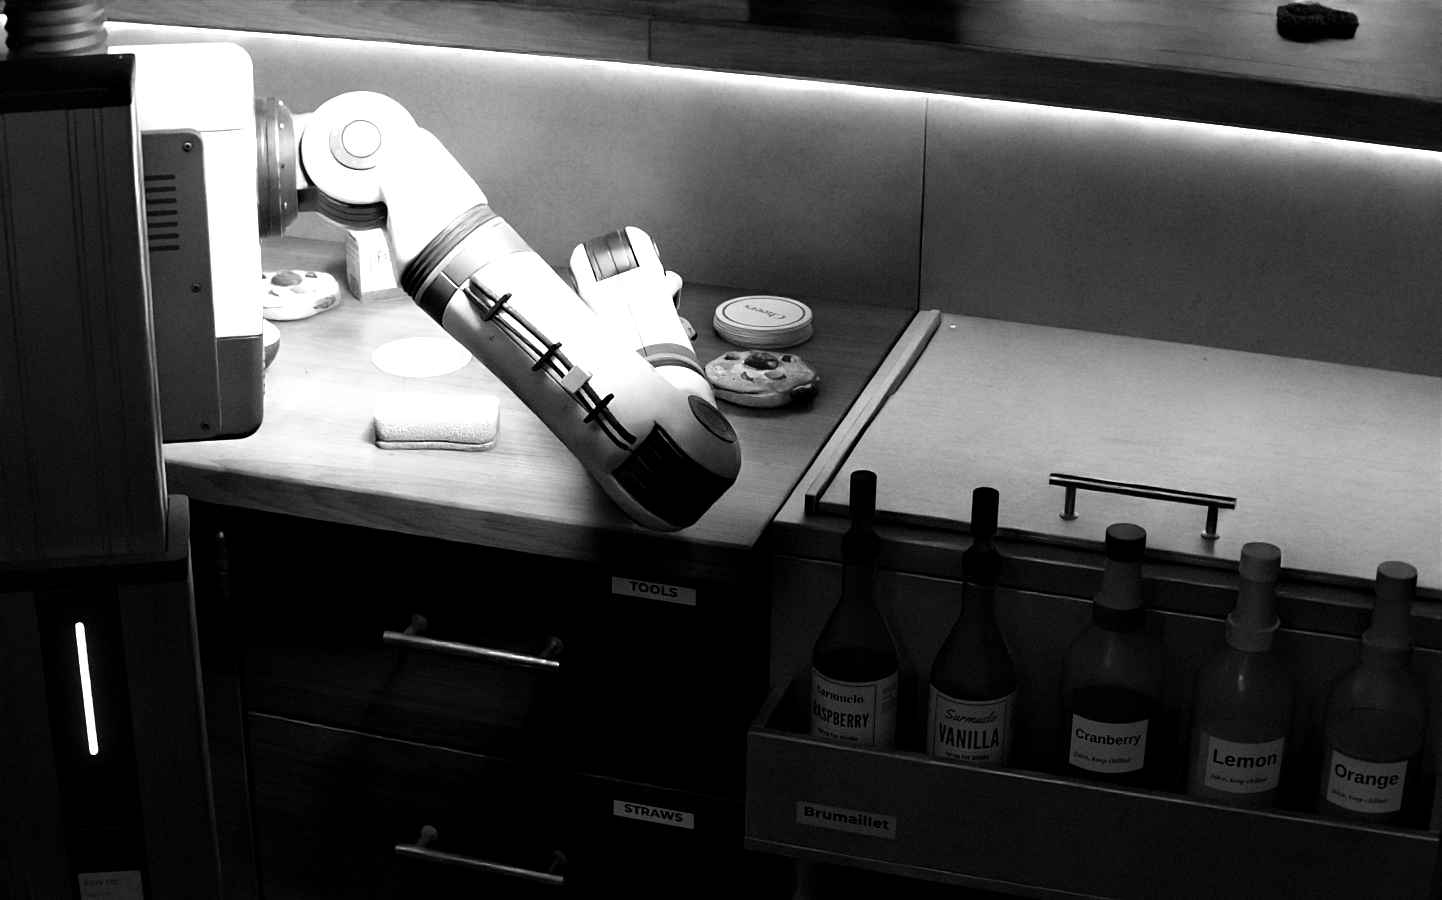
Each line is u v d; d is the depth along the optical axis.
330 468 2.263
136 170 1.723
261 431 2.335
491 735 2.329
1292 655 2.084
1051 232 2.560
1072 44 2.515
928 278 2.619
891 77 2.522
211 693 2.409
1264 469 2.261
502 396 2.416
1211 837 2.055
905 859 2.150
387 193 1.921
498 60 2.665
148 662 1.853
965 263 2.601
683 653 2.232
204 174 1.831
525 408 2.390
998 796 2.099
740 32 2.551
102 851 1.911
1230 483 2.233
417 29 2.654
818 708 2.151
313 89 2.743
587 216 2.706
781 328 2.529
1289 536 2.137
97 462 1.802
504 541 2.201
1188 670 2.118
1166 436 2.324
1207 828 2.053
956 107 2.538
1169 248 2.529
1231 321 2.539
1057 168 2.531
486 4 2.626
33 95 1.682
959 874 2.141
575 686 2.280
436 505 2.207
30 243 1.724
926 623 2.174
